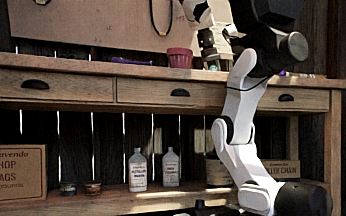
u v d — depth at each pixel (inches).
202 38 69.84
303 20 107.72
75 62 58.70
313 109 80.39
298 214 46.71
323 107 80.71
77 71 59.31
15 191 61.27
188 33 89.95
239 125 59.65
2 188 60.46
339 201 82.82
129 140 89.24
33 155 62.23
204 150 96.97
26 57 56.16
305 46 50.34
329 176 82.40
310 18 108.64
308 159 110.34
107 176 87.57
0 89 56.94
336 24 108.17
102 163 87.03
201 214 57.57
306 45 50.49
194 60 95.02
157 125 91.78
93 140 82.83
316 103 79.94
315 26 109.45
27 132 80.90
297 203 46.81
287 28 105.70
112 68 60.87
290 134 98.55
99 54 85.98
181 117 94.15
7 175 60.68
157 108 70.06
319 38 110.18
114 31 83.22
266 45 51.33
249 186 53.74
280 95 76.29
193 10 58.29
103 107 68.14
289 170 84.31
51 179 83.01
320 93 80.25
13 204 59.64
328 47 110.47
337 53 113.01
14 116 79.91
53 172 83.11
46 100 59.74
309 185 47.93
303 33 107.90
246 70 54.23
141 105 65.56
